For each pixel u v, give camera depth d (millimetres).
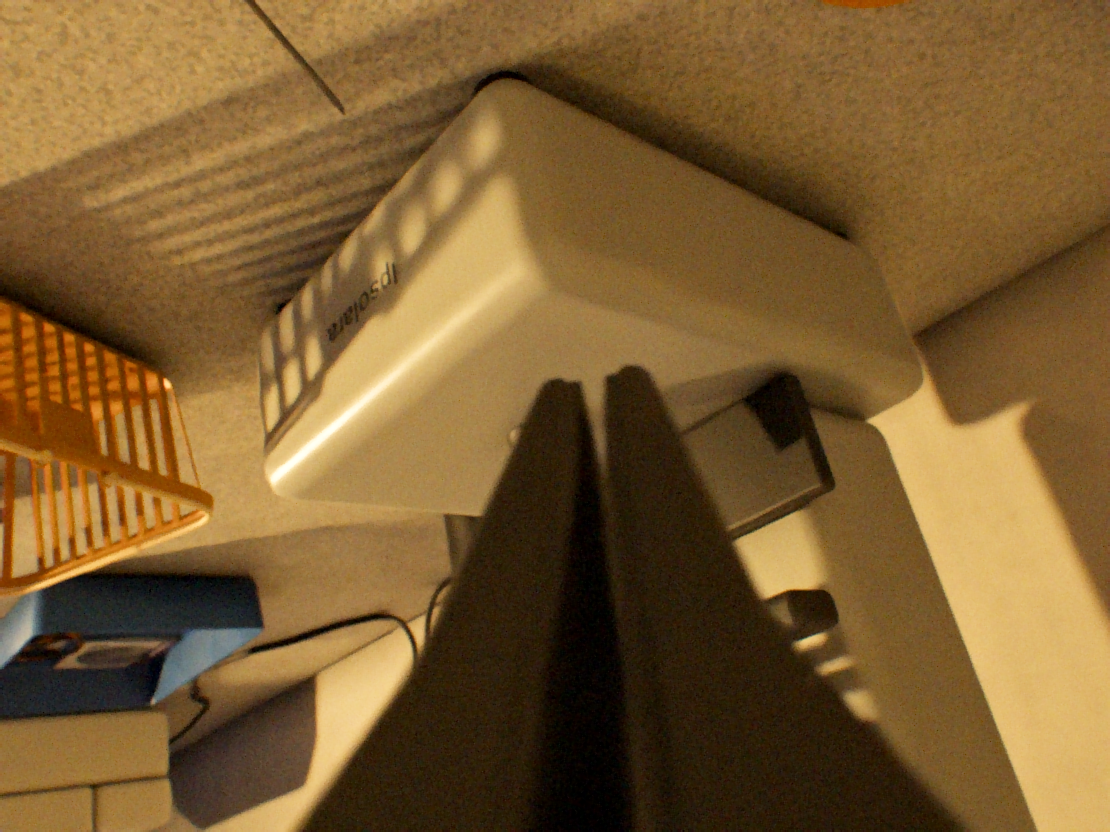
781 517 398
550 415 62
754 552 406
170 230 378
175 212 369
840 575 379
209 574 744
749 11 341
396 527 740
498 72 341
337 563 787
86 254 380
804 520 391
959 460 601
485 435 390
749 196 413
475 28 321
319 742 1119
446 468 412
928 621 405
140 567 699
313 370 386
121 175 346
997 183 481
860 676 363
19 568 651
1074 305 564
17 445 342
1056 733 535
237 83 320
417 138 362
